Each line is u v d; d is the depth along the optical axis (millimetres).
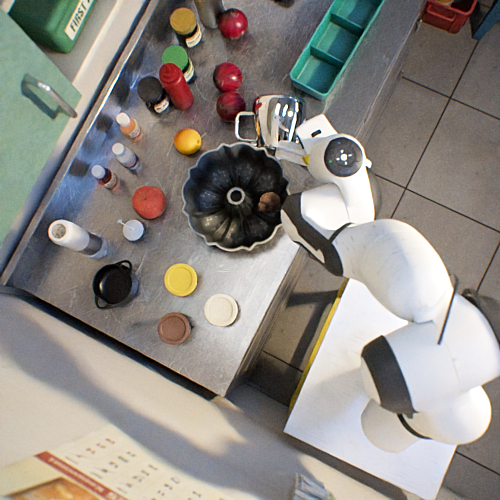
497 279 2288
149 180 1578
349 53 1568
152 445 927
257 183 1541
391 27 1570
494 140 2357
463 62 2408
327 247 966
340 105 1556
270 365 2326
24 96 832
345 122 1549
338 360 1483
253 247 1437
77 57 969
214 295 1461
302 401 1479
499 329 785
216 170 1550
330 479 1339
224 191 1540
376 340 828
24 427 738
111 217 1575
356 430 1458
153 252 1552
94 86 1515
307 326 2332
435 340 790
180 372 1506
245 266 1525
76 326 1622
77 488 640
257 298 1512
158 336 1523
